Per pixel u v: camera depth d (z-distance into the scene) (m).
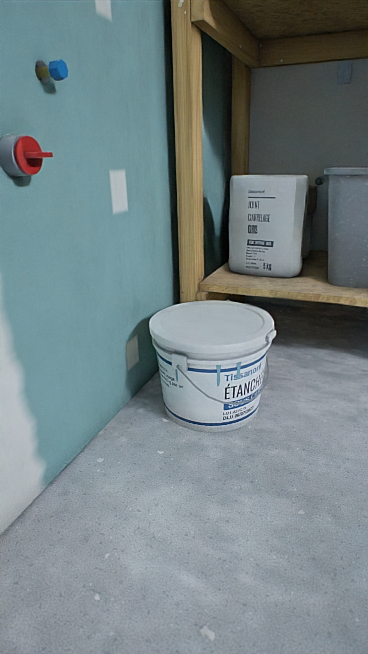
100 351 0.724
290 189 0.906
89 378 0.702
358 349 1.075
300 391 0.888
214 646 0.422
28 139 0.472
